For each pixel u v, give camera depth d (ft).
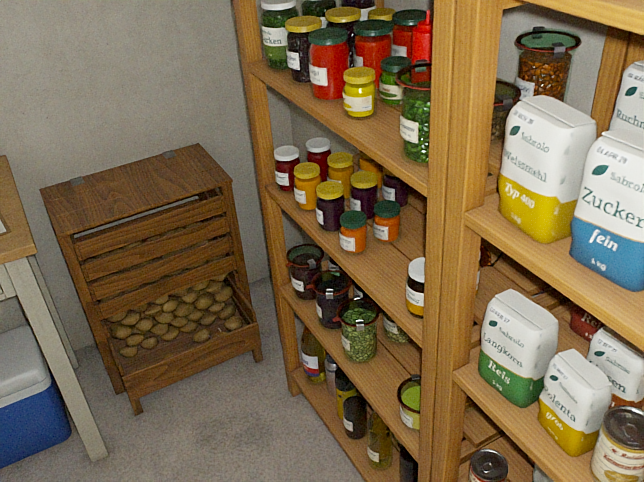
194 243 7.040
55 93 6.586
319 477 6.466
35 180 6.918
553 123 2.612
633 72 3.014
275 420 7.089
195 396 7.452
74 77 6.601
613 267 2.583
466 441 4.839
